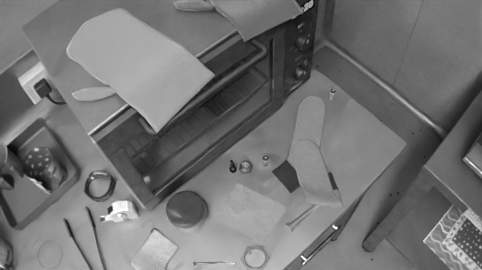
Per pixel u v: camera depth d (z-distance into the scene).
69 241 0.796
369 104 1.894
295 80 0.898
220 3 0.653
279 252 0.771
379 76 1.943
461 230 1.319
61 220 0.822
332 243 1.563
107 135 0.549
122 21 0.648
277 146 0.893
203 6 0.651
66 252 0.783
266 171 0.863
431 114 1.785
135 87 0.568
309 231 0.790
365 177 0.843
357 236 1.570
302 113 0.929
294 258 0.764
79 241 0.796
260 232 0.794
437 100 1.692
